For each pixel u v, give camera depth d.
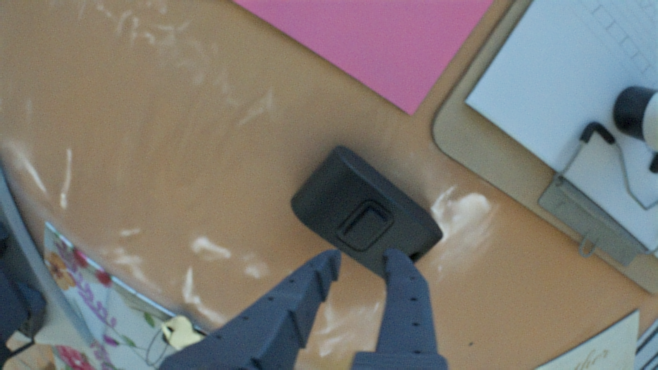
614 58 0.139
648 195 0.168
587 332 0.210
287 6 0.121
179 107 0.129
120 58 0.117
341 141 0.143
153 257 0.149
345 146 0.143
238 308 0.165
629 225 0.173
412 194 0.154
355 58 0.131
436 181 0.154
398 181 0.151
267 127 0.137
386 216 0.131
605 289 0.196
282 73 0.131
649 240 0.181
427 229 0.135
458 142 0.145
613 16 0.132
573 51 0.136
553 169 0.156
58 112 0.118
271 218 0.150
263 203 0.147
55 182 0.128
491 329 0.191
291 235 0.154
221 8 0.119
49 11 0.101
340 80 0.134
